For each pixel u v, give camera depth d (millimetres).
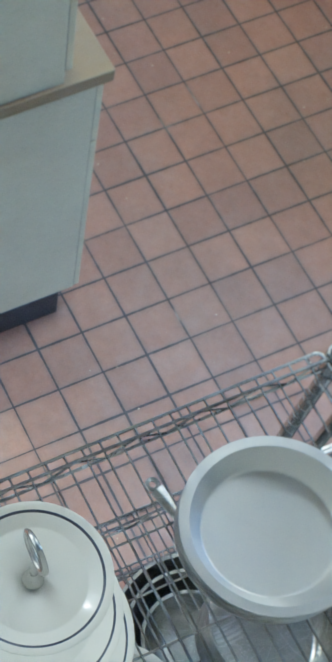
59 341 2796
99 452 1189
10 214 2291
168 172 2999
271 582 1102
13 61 1846
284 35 3188
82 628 822
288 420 1434
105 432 2704
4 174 2145
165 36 3178
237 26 3197
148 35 3178
